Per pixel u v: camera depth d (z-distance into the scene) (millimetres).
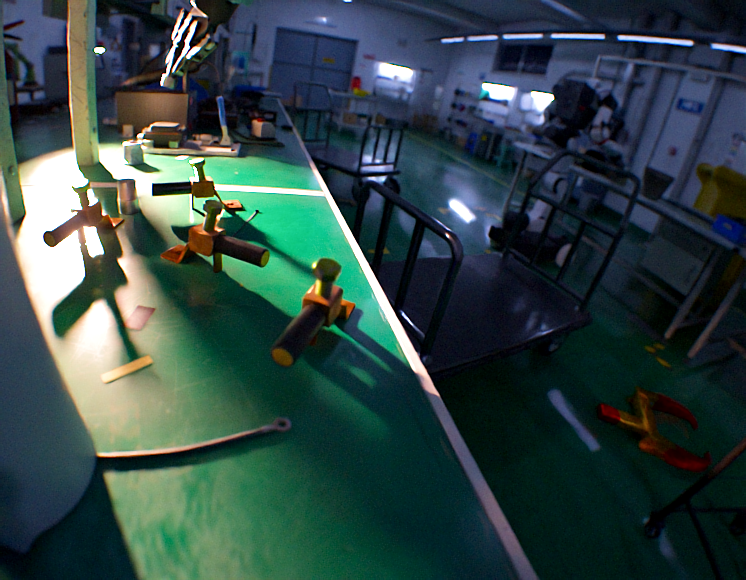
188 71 871
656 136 4479
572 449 1196
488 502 199
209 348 270
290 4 8221
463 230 3070
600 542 870
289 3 8199
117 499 154
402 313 1148
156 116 864
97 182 530
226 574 139
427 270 1600
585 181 5197
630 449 1218
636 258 3613
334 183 3576
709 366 1877
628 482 1076
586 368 1657
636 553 832
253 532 161
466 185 4734
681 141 3904
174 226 437
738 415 1473
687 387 1641
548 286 1710
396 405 259
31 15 3173
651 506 986
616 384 1579
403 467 214
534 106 6999
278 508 176
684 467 1136
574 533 897
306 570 149
